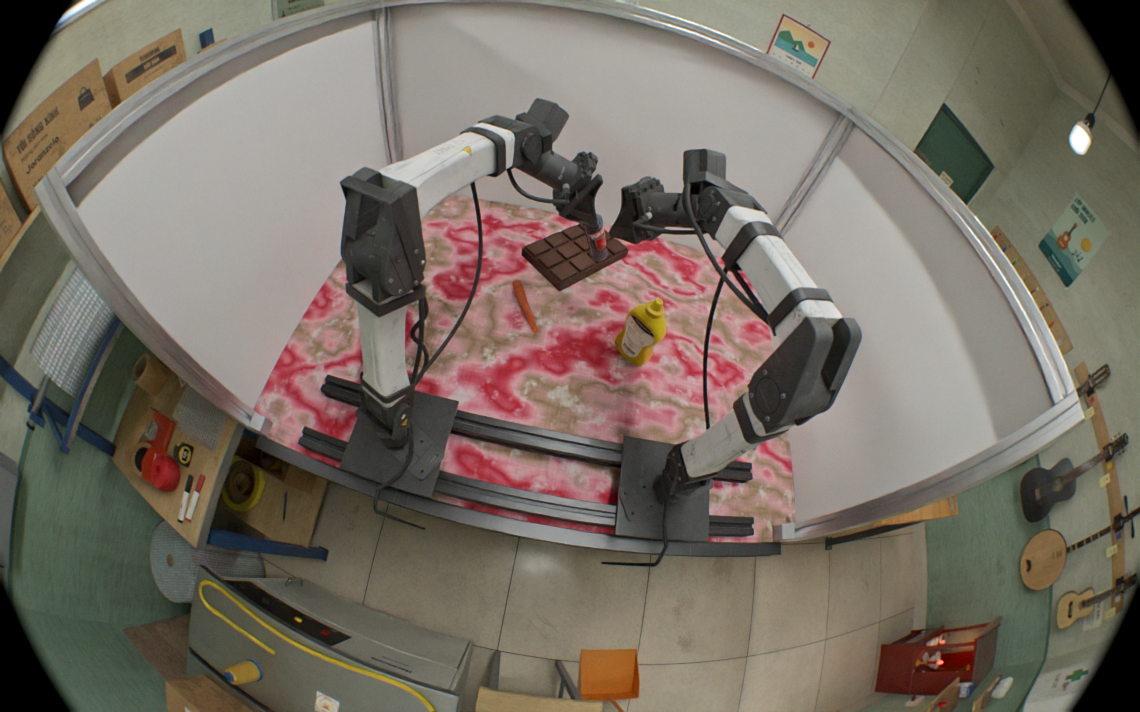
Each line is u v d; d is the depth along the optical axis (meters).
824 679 1.036
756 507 0.686
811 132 0.687
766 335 0.978
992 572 0.730
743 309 1.018
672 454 0.543
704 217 0.413
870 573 1.399
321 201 0.689
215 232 0.388
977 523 1.016
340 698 0.406
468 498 0.575
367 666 0.475
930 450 0.368
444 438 0.618
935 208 0.380
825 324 0.266
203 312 0.403
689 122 0.772
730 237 0.383
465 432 0.647
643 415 0.766
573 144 0.889
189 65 0.157
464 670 0.751
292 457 0.568
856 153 0.603
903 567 1.418
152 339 0.268
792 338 0.286
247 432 0.680
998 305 0.253
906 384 0.454
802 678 1.055
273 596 0.608
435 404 0.649
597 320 0.886
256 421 0.548
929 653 0.806
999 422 0.235
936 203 0.376
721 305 1.006
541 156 0.490
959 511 1.208
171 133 0.206
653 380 0.820
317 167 0.625
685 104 0.731
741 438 0.393
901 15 0.603
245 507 0.955
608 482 0.674
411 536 1.266
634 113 0.782
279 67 0.361
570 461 0.685
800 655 1.135
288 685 0.375
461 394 0.719
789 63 1.165
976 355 0.298
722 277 0.392
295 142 0.516
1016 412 0.204
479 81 0.740
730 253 0.386
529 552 1.329
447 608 1.137
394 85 0.737
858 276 0.622
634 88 0.721
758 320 1.006
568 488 0.655
